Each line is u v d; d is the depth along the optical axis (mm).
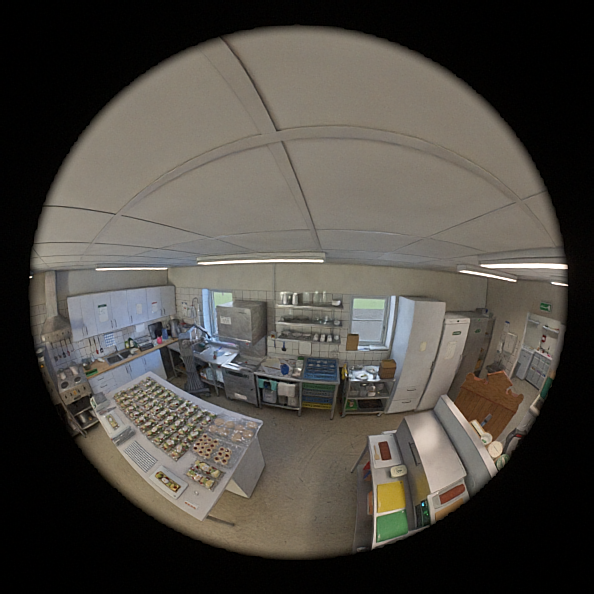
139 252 994
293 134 176
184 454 677
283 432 1964
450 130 75
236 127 149
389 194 343
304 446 1686
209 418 1197
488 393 856
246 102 101
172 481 330
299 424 2156
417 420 903
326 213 543
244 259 1637
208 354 2805
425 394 1900
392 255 1371
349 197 401
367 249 1203
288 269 2816
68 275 719
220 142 177
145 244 778
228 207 470
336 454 1498
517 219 130
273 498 771
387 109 96
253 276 2946
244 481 776
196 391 2460
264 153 227
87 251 469
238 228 727
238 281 3013
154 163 166
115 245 605
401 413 2089
